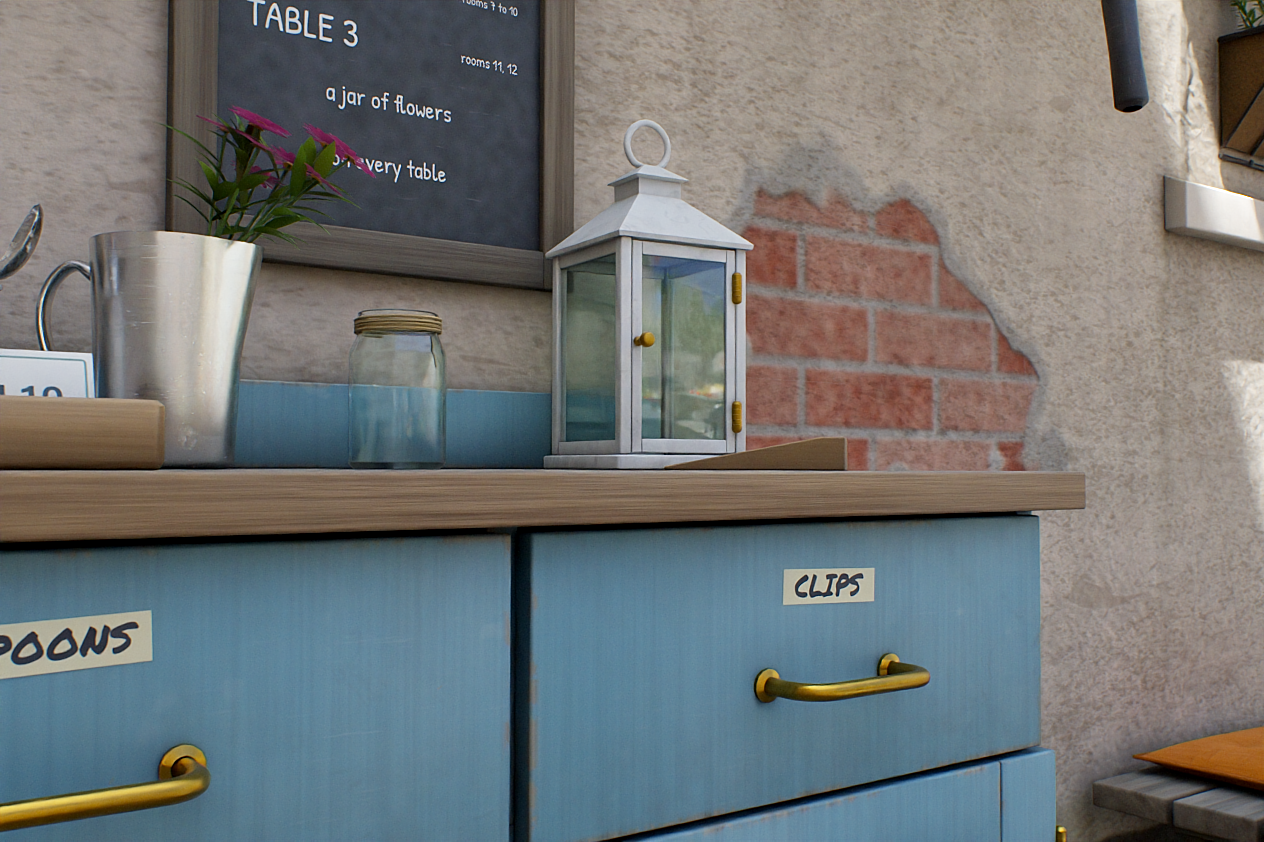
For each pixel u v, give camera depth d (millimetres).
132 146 930
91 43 914
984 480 776
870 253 1413
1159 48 1790
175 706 494
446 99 1079
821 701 660
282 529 504
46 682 466
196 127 941
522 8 1129
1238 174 1917
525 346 1133
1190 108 1837
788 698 666
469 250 1080
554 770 600
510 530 610
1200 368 1836
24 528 447
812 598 707
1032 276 1595
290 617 523
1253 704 1905
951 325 1496
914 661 758
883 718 741
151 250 772
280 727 519
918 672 703
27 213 885
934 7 1491
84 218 908
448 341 1085
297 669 524
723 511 646
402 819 552
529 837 592
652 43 1230
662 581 643
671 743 644
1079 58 1669
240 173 814
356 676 540
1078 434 1647
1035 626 832
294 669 524
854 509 705
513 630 609
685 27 1256
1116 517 1696
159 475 476
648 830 634
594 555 618
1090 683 1650
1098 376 1678
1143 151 1758
